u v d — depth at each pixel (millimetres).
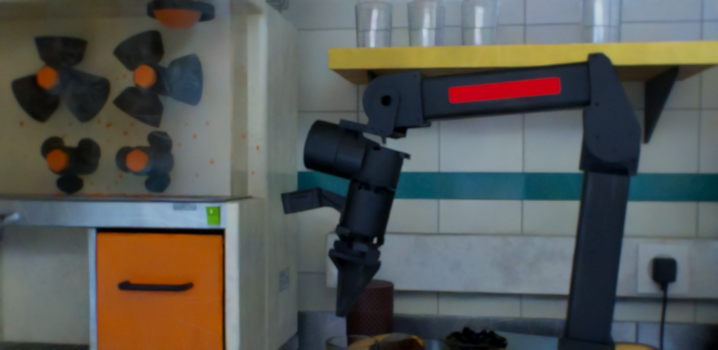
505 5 1385
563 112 1378
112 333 1072
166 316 1059
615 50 1127
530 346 1203
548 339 1204
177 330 1057
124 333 1069
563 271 1338
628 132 819
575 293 856
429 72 1241
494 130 1397
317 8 1435
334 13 1431
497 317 1400
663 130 1354
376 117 892
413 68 1192
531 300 1401
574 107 861
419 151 1419
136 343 1067
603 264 846
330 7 1431
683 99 1347
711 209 1348
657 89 1257
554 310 1396
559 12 1371
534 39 1380
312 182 1448
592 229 847
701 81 1341
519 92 862
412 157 1421
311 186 1449
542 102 856
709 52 1108
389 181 910
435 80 884
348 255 865
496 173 1397
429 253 1371
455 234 1376
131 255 1064
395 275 1381
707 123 1343
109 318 1072
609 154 825
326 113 1441
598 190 845
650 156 1360
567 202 1384
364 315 1282
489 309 1413
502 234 1381
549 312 1397
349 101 1434
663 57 1117
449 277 1367
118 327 1070
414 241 1374
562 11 1371
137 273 1063
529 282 1347
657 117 1265
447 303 1424
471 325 1405
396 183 922
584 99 845
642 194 1361
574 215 1383
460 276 1364
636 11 1352
